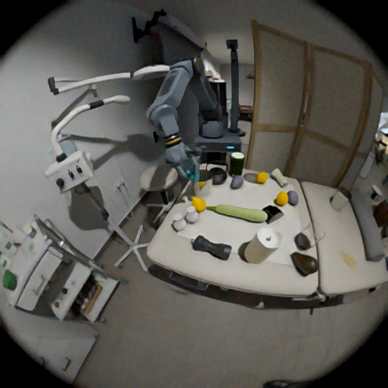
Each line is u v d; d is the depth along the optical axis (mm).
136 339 525
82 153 438
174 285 891
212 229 500
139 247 1078
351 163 522
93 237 1005
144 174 1156
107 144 997
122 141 1147
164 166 1229
